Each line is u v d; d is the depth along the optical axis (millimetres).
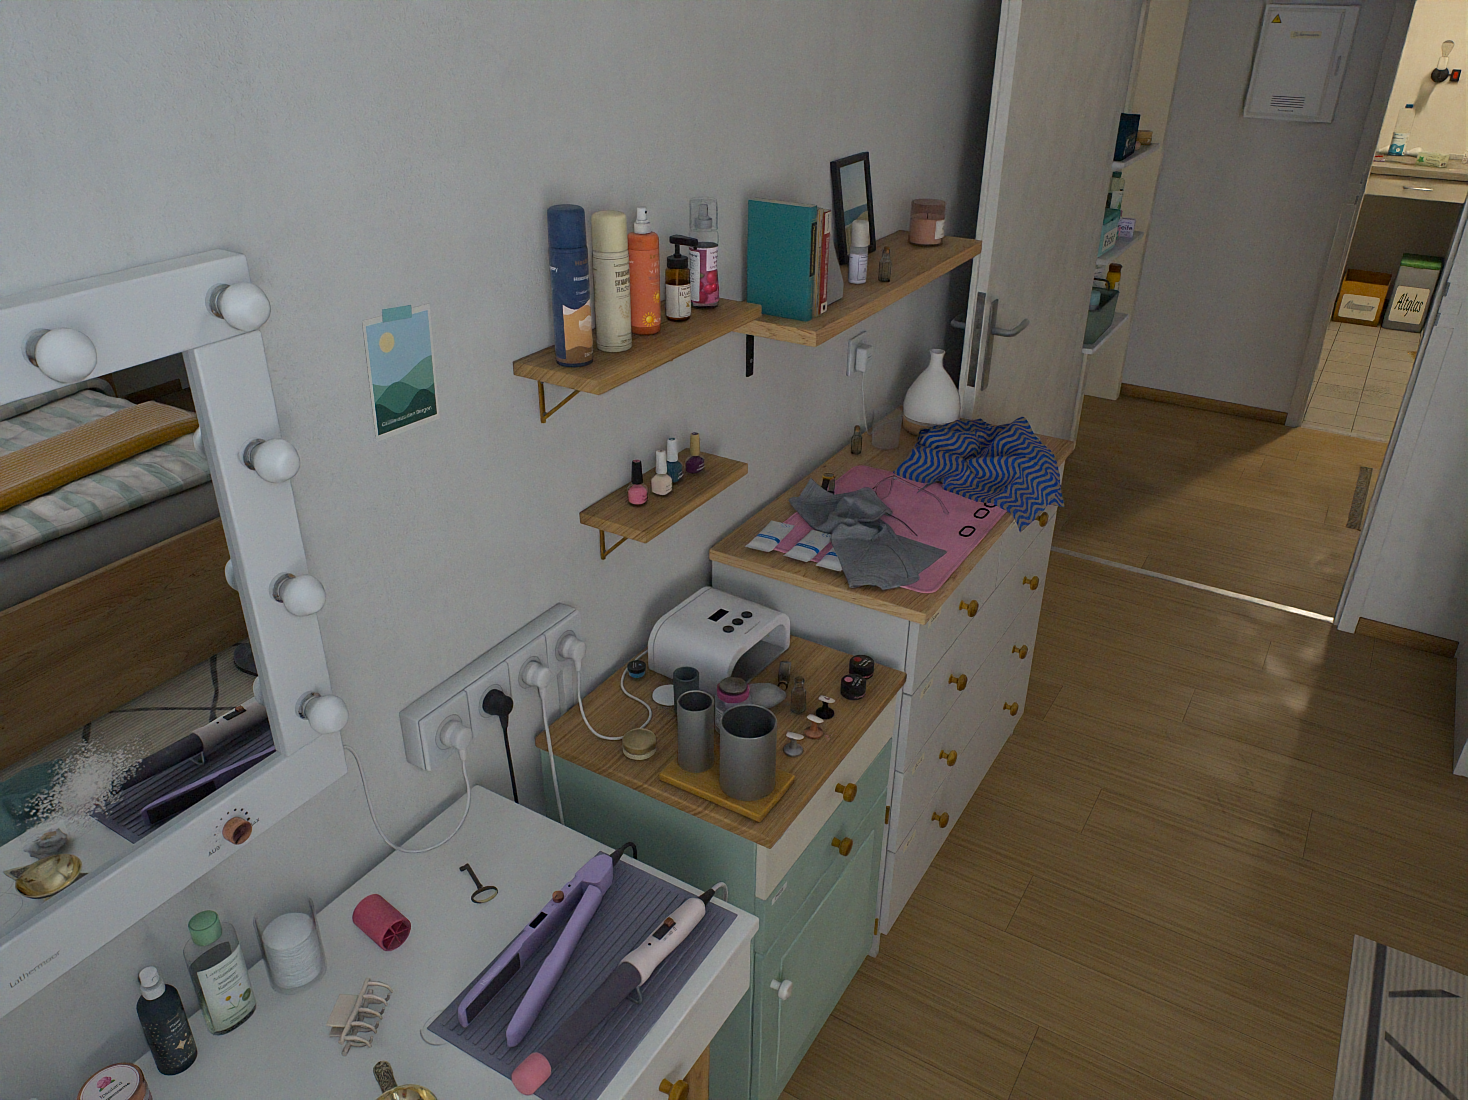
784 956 1730
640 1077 1204
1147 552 3871
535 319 1508
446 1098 1174
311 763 1295
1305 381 4832
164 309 997
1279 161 4565
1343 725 2999
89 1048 1182
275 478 1091
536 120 1412
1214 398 5079
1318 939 2339
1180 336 5048
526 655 1608
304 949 1277
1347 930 2362
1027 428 2468
